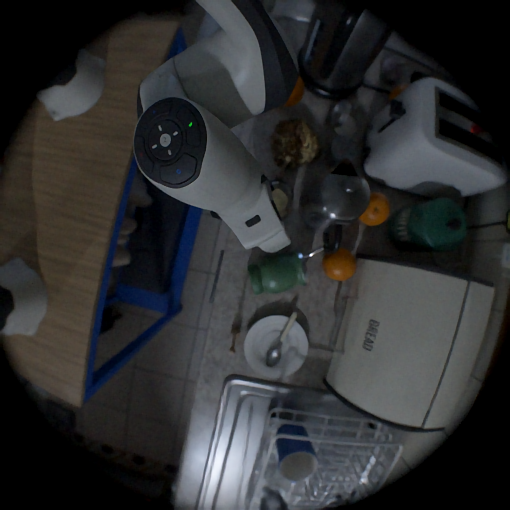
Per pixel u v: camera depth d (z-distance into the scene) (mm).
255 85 212
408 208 477
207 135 174
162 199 1187
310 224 482
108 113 484
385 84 527
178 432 1456
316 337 530
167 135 177
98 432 1440
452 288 376
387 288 431
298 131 477
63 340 488
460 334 371
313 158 505
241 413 531
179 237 1250
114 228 508
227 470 533
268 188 310
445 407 373
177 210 1190
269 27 168
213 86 210
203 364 523
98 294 499
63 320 487
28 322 449
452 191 450
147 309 1440
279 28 190
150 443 1451
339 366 486
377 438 542
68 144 482
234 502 535
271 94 222
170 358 1448
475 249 500
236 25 156
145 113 180
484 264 466
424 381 377
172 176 185
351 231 529
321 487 540
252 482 491
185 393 1454
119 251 947
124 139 486
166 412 1452
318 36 381
